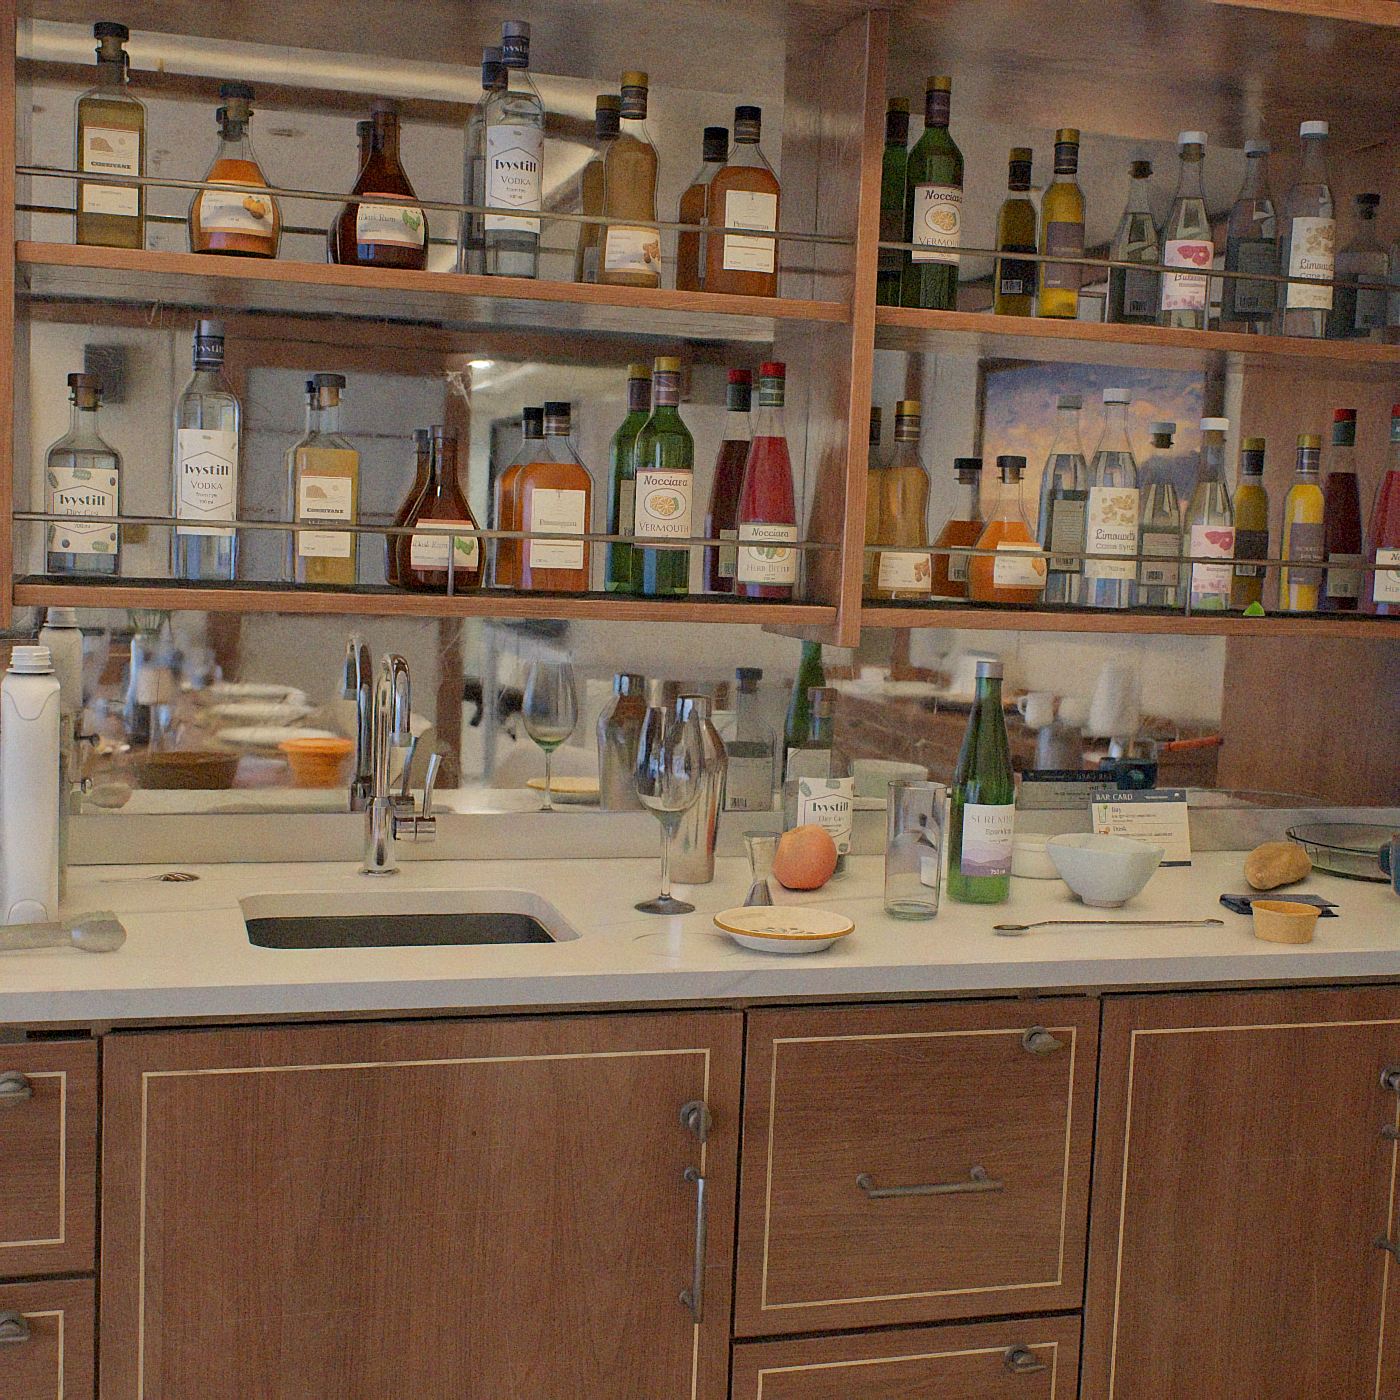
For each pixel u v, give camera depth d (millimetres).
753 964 1880
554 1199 1856
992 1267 2001
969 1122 1976
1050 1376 2033
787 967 1881
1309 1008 2080
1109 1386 2056
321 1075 1779
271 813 2322
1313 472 2596
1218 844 2693
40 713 1850
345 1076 1786
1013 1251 2006
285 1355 1795
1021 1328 2018
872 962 1909
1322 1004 2085
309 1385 1805
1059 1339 2032
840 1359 1961
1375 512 2655
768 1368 1939
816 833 2259
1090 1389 2049
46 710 1855
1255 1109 2074
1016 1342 2018
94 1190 1730
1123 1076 2023
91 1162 1727
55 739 1868
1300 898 2284
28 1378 1730
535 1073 1838
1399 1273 2149
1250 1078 2068
